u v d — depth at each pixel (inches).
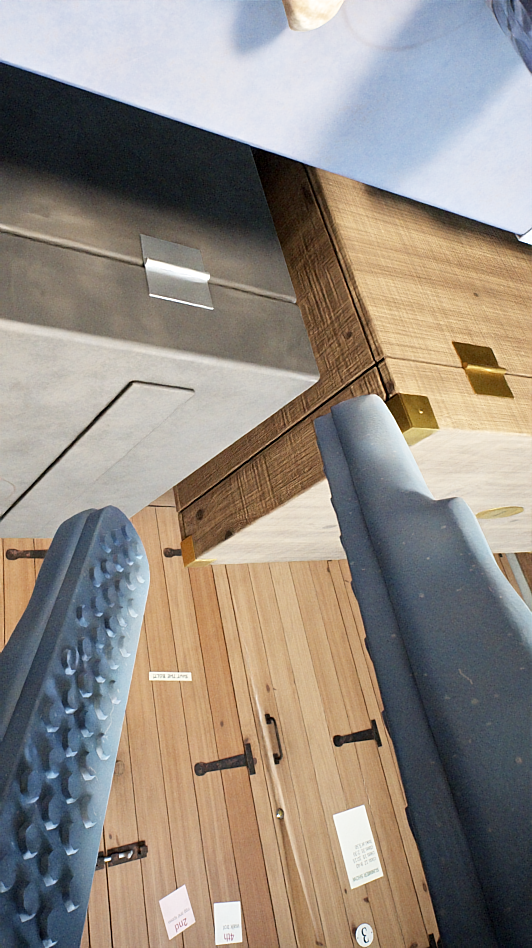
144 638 86.88
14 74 26.16
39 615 3.59
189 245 26.14
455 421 28.36
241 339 24.75
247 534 37.73
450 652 2.11
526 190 16.60
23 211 22.43
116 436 27.12
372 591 2.57
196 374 24.01
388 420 3.72
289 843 82.13
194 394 25.38
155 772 78.83
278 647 96.06
